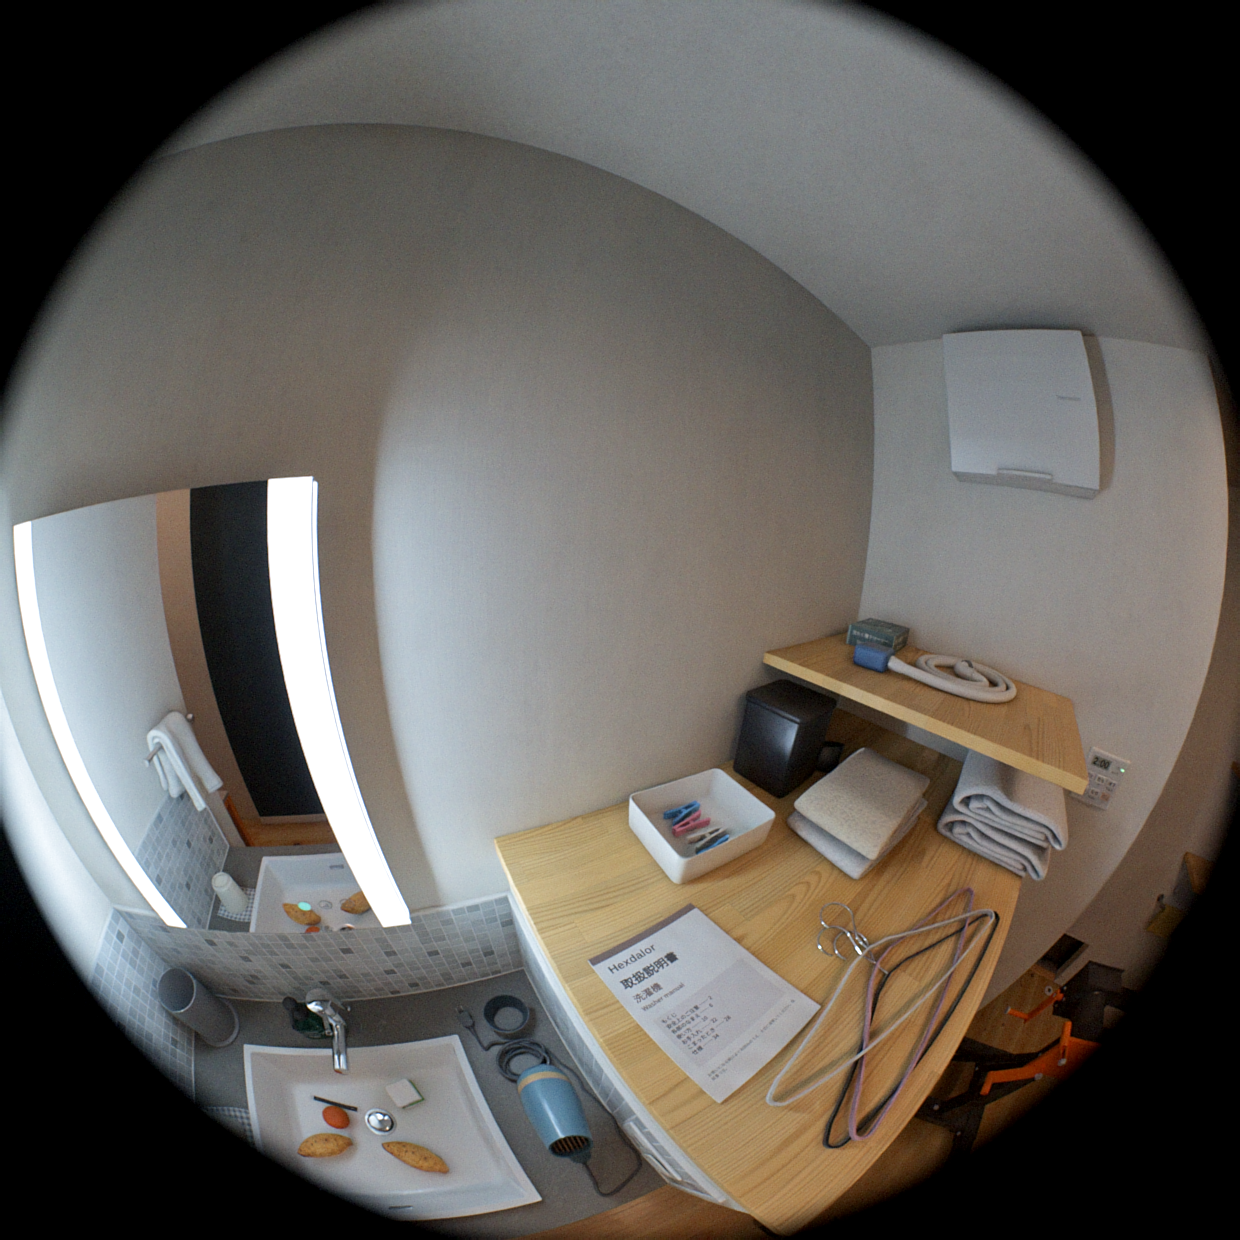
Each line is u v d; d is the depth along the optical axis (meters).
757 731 0.616
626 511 0.467
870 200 0.262
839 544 0.751
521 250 0.313
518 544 0.408
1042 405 0.337
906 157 0.153
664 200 0.370
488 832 0.463
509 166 0.258
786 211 0.351
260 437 0.239
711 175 0.306
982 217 0.176
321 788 0.307
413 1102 0.205
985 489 0.551
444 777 0.416
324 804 0.310
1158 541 0.200
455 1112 0.219
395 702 0.370
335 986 0.345
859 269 0.439
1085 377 0.237
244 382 0.212
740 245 0.456
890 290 0.463
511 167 0.260
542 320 0.354
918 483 0.695
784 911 0.351
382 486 0.320
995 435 0.443
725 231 0.435
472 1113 0.224
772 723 0.589
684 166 0.295
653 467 0.472
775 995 0.236
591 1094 0.285
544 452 0.398
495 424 0.363
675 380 0.459
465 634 0.398
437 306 0.294
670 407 0.465
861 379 0.707
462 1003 0.442
